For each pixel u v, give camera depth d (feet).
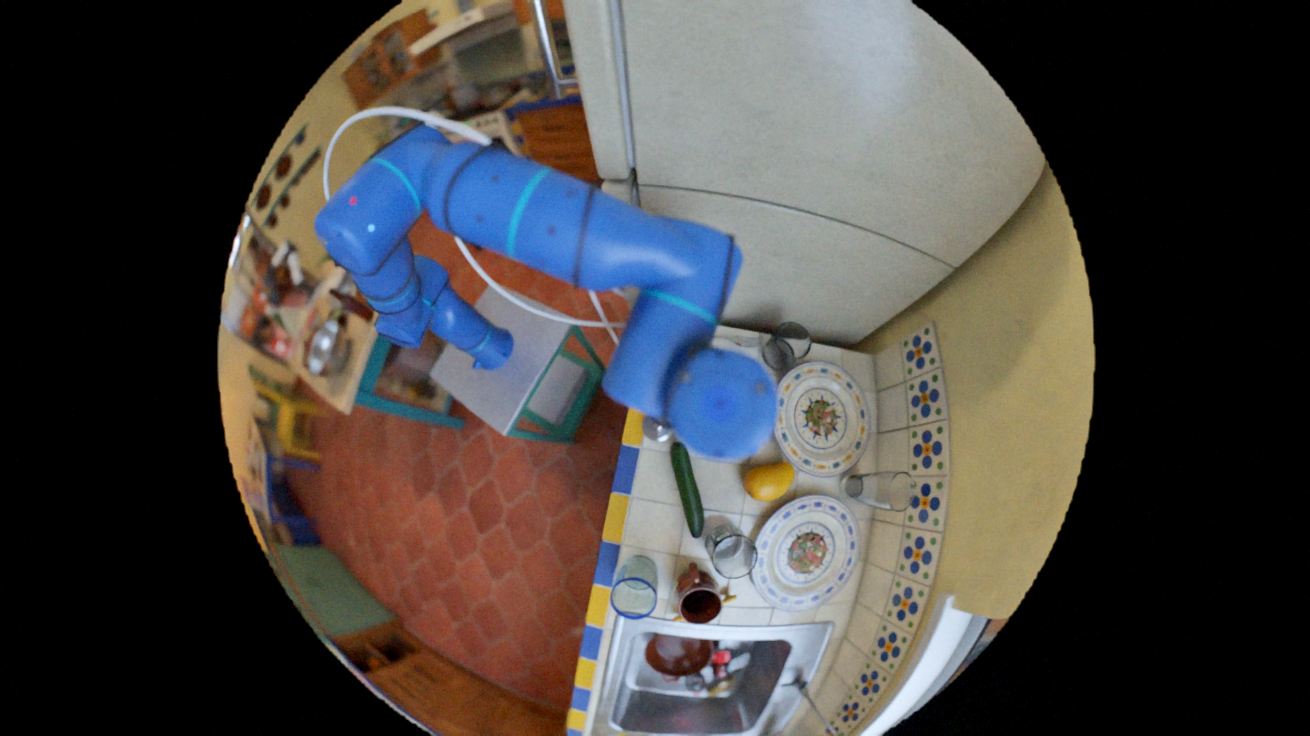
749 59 0.563
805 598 1.285
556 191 0.678
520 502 4.239
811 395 1.822
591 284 0.839
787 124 0.758
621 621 1.339
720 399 0.699
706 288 0.851
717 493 1.652
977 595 0.397
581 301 5.640
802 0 0.291
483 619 3.328
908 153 0.645
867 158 0.757
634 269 0.818
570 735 0.828
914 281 1.259
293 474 3.920
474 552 3.854
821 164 0.868
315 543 2.992
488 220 0.661
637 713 1.134
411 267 1.023
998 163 0.378
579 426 4.722
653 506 1.637
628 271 0.818
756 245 1.423
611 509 1.633
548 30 0.557
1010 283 0.661
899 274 1.262
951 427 1.050
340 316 2.386
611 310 5.536
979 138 0.366
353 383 2.230
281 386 3.929
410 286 1.101
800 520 1.522
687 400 0.735
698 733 0.893
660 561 1.504
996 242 0.721
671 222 0.865
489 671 2.798
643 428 1.802
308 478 3.990
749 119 0.784
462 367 2.676
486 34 3.191
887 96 0.488
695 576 1.231
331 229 0.416
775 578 1.375
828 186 0.952
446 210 0.616
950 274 1.142
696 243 0.841
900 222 0.958
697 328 0.867
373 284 0.828
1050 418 0.357
